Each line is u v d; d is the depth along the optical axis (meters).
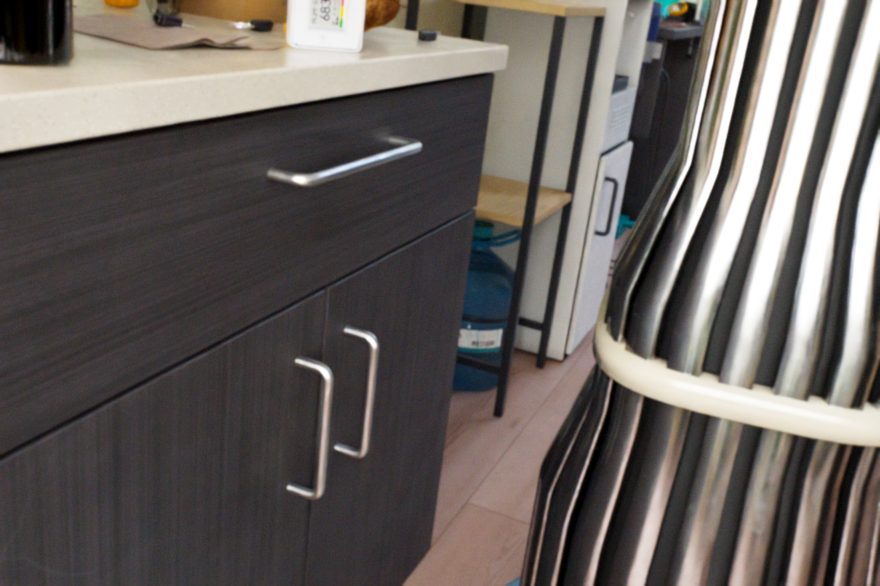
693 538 0.755
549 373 2.290
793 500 0.756
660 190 0.783
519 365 2.315
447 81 1.021
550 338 2.345
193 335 0.681
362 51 0.872
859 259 0.689
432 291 1.136
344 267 0.889
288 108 0.731
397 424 1.135
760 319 0.705
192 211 0.643
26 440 0.547
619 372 0.766
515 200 2.020
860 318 0.690
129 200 0.579
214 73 0.618
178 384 0.678
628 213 3.735
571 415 0.908
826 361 0.719
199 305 0.678
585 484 0.835
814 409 0.705
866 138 0.693
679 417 0.747
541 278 2.310
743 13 0.678
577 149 2.112
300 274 0.810
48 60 0.553
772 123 0.693
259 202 0.720
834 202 0.691
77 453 0.592
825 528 0.736
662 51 2.767
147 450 0.662
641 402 0.767
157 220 0.609
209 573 0.790
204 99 0.609
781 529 0.758
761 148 0.696
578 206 2.216
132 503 0.661
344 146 0.829
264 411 0.810
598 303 2.538
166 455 0.686
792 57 0.690
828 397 0.710
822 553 0.740
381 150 0.902
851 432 0.706
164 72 0.596
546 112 1.791
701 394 0.727
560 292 2.298
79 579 0.626
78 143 0.533
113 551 0.654
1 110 0.460
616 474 0.787
